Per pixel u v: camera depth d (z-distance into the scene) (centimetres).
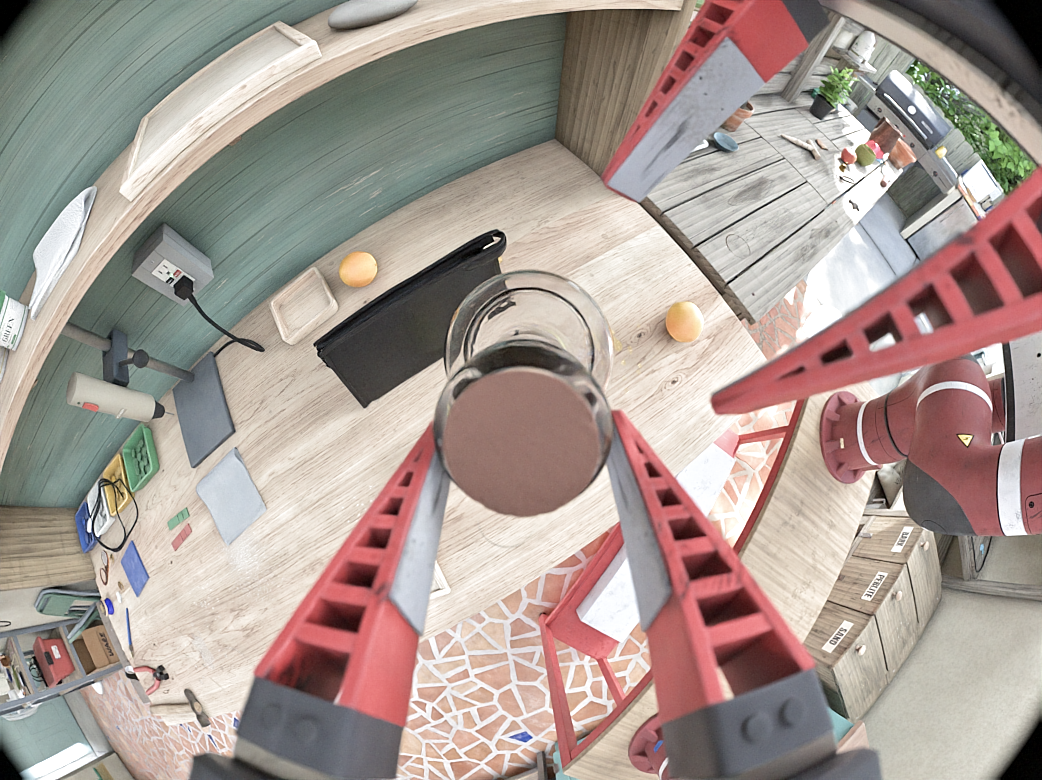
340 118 37.3
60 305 13.0
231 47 18.2
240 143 30.3
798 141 71.4
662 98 7.0
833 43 55.1
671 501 7.2
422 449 9.3
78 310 25.6
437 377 54.1
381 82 35.6
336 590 5.3
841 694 49.2
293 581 46.7
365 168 48.6
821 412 55.2
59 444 33.4
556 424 7.9
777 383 5.3
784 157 71.1
